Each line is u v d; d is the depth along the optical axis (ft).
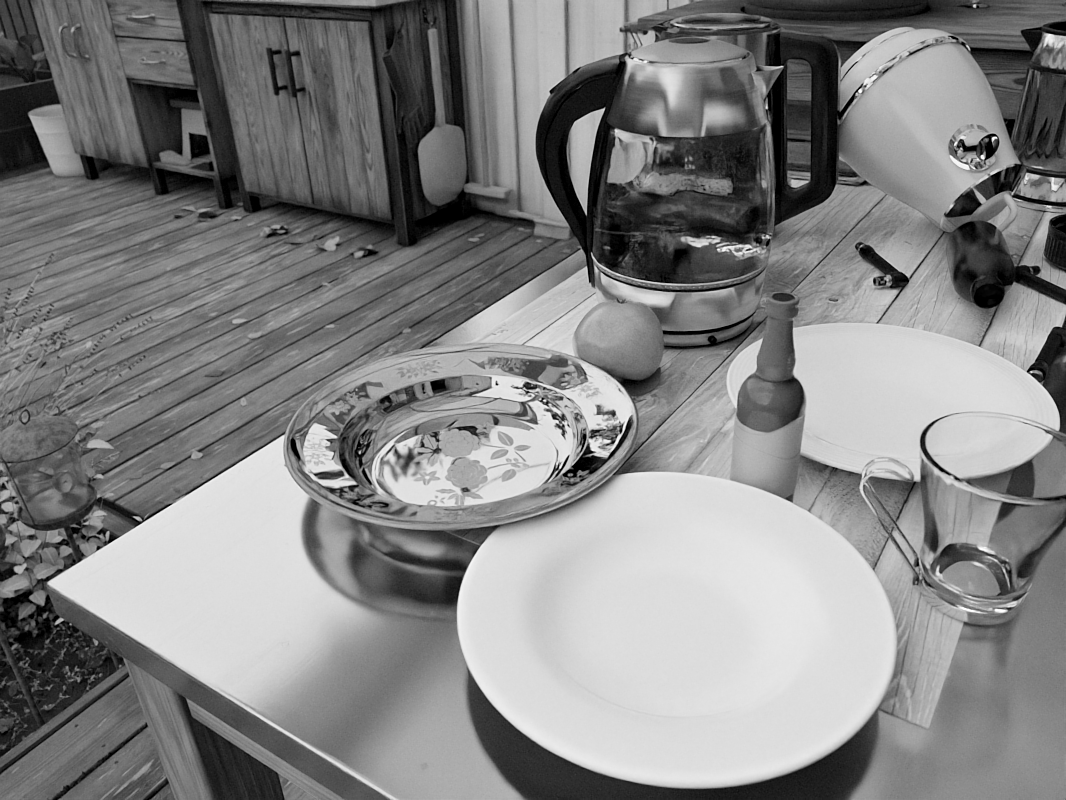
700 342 2.590
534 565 1.684
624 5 9.810
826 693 1.387
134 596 1.775
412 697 1.528
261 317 9.542
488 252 10.967
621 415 2.094
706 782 1.256
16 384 8.418
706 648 1.578
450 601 1.729
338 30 10.254
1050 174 3.447
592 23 10.179
